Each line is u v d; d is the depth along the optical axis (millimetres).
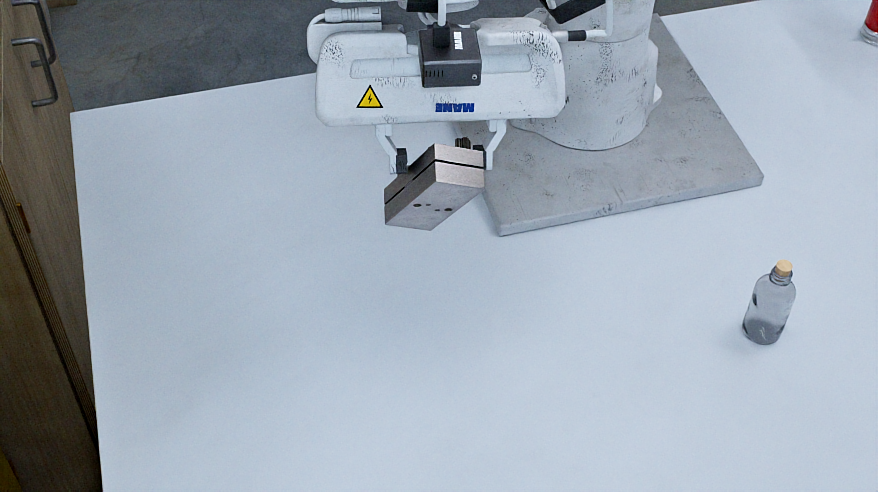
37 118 1652
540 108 914
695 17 1487
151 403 1075
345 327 1139
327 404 1077
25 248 1429
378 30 890
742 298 1170
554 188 1250
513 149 1291
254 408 1073
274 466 1032
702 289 1177
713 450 1048
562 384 1096
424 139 1325
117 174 1280
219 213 1242
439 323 1144
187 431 1055
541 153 1287
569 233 1228
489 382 1096
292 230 1226
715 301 1167
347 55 883
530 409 1076
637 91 1272
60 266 1618
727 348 1127
